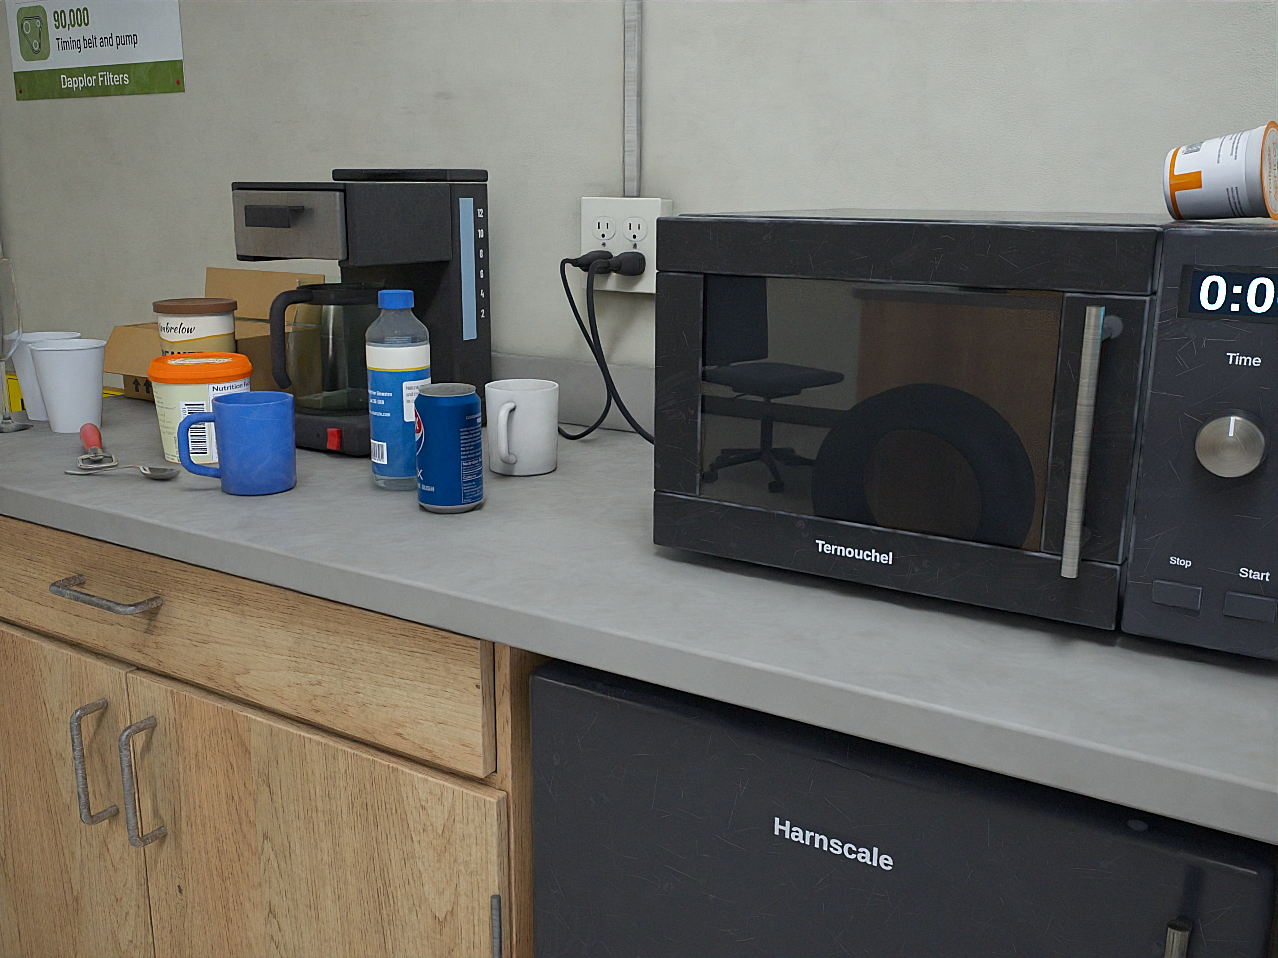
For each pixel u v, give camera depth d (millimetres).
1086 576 820
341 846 1115
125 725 1269
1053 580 833
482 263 1505
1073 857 736
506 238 1593
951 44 1238
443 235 1436
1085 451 763
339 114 1708
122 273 2043
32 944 1477
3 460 1356
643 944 939
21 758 1400
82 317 2129
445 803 1028
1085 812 735
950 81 1246
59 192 2092
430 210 1411
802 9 1315
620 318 1522
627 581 958
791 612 892
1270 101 1097
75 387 1491
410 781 1046
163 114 1907
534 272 1580
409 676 1026
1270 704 738
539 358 1587
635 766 907
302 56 1724
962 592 871
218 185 1872
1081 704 737
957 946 791
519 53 1524
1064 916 747
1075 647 828
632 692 905
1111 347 782
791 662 798
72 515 1190
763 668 794
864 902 823
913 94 1269
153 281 2003
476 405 1137
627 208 1443
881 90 1287
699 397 957
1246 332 738
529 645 900
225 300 1527
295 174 1778
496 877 1013
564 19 1479
